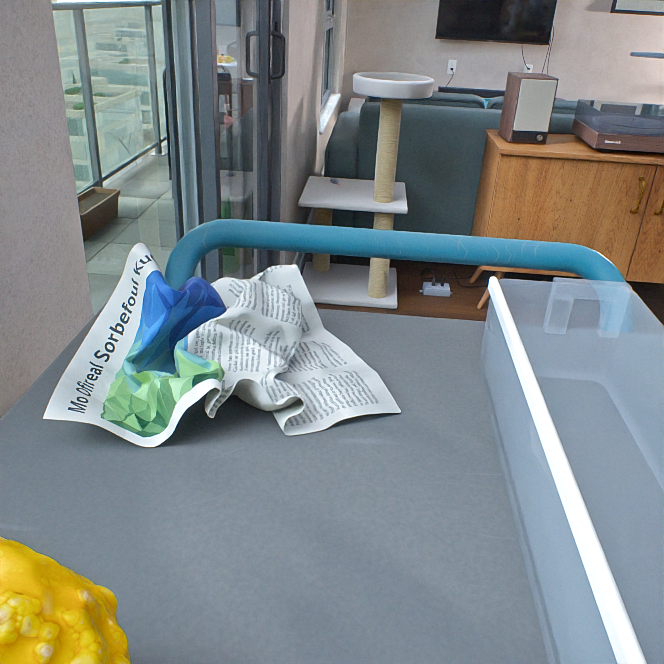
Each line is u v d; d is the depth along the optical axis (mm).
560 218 2599
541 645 237
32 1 611
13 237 611
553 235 2632
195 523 282
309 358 409
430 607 249
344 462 323
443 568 267
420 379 397
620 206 2560
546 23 5468
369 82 2372
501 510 299
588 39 5581
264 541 275
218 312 386
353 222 3136
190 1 1436
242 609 244
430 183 3005
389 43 5706
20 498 290
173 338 378
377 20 5630
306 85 2969
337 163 2989
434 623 243
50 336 699
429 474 319
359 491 305
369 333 447
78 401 329
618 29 5531
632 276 2688
